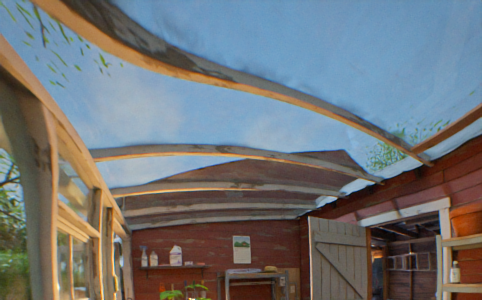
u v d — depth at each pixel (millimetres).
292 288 3429
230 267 2988
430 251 3397
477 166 1145
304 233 3318
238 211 2969
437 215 2107
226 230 2919
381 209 1979
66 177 889
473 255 1205
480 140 1136
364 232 2185
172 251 2489
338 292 2078
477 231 1038
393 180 1761
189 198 2664
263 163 3070
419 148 1078
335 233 1985
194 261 2771
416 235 3770
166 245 2601
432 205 1432
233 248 2979
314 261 1929
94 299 1131
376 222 2054
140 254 2475
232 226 2951
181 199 2621
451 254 1330
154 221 2509
